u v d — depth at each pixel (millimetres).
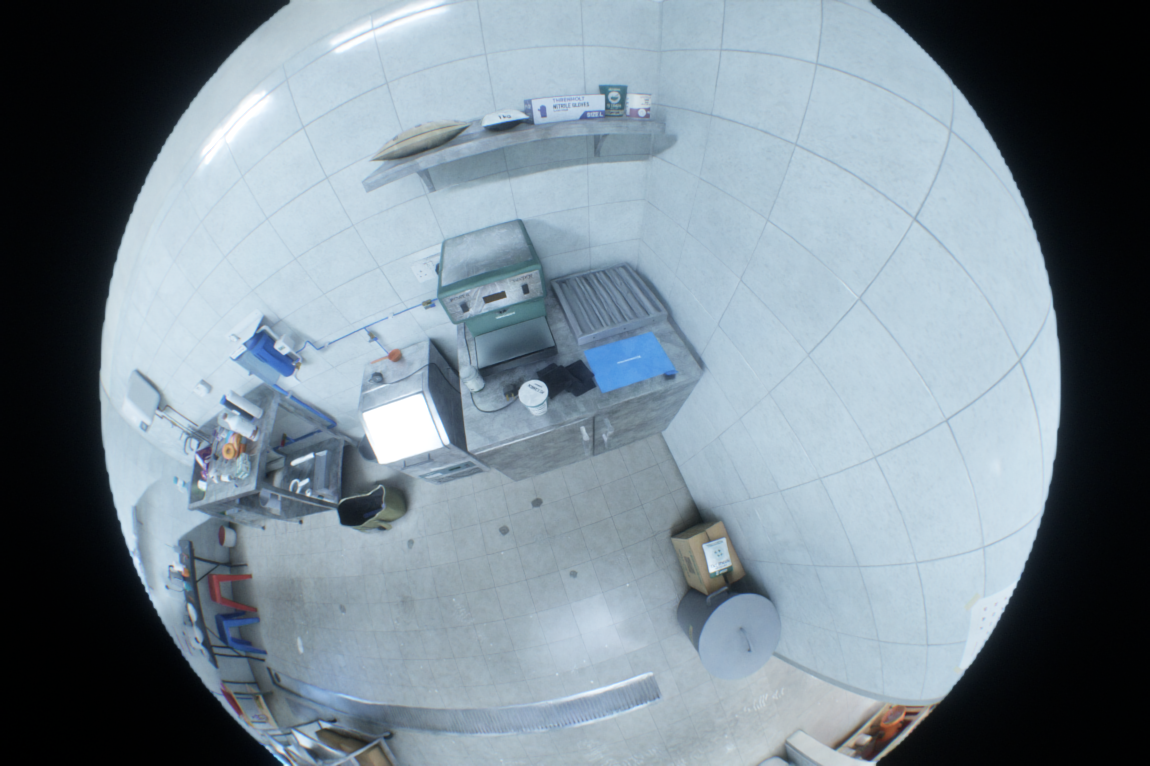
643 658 1015
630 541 1377
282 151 334
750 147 445
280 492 873
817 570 570
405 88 403
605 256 1207
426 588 1232
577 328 1005
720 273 759
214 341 589
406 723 676
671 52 434
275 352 789
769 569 830
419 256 891
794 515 676
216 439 799
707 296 865
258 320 681
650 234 1071
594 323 1029
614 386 915
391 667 913
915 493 276
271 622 829
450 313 715
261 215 436
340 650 897
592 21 366
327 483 1334
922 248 195
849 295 382
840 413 474
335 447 1496
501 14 297
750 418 826
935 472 232
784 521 728
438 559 1332
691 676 920
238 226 394
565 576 1290
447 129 464
